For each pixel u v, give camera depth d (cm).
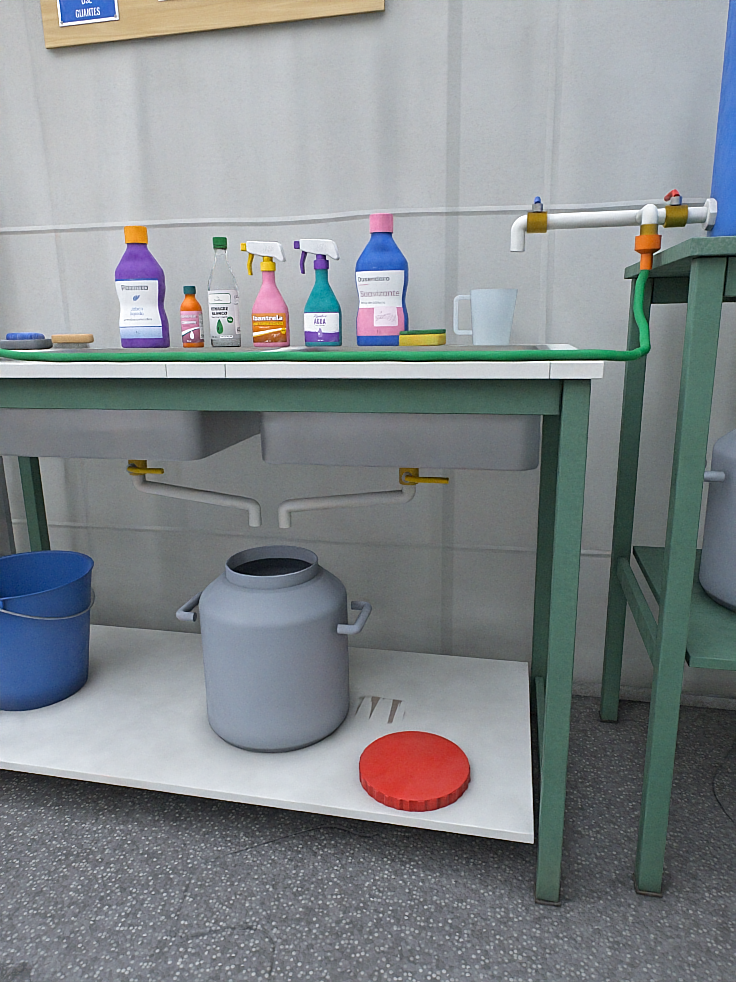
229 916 106.5
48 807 131.3
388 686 149.7
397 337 142.5
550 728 100.5
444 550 167.2
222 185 157.6
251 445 171.4
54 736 133.5
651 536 155.8
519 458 99.9
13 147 166.6
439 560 168.1
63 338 159.9
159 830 124.9
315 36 146.3
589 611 163.0
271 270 146.5
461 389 92.5
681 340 144.9
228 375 96.9
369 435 103.9
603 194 141.5
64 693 146.0
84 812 129.8
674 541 95.3
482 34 139.4
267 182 155.5
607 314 146.7
